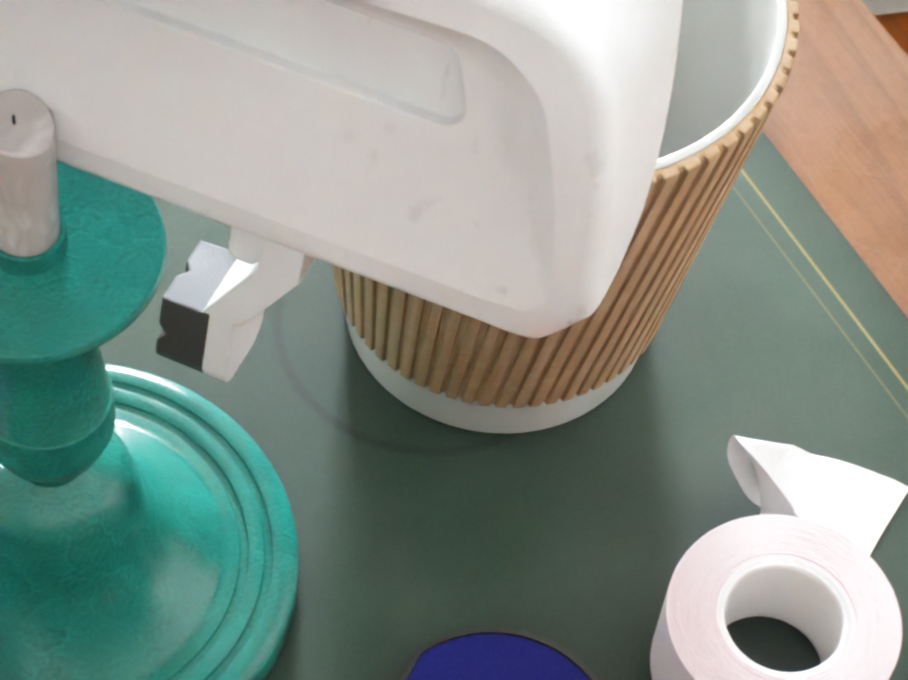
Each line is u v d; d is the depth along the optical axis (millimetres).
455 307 413
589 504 556
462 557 546
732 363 581
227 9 391
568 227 388
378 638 533
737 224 605
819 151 621
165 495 526
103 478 498
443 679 522
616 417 570
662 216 486
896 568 552
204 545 528
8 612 507
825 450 569
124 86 406
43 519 493
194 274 453
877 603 519
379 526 549
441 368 539
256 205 412
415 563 544
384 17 378
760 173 615
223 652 518
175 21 396
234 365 458
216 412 552
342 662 529
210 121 404
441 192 397
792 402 576
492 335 519
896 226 609
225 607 524
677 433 569
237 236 429
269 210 412
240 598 526
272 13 389
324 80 392
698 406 574
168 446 546
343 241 411
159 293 581
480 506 554
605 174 380
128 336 573
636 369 578
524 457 562
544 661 526
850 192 614
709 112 539
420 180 397
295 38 391
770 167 616
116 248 439
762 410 574
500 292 406
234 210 415
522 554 548
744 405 575
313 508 550
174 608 518
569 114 371
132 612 512
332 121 395
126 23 397
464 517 552
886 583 522
